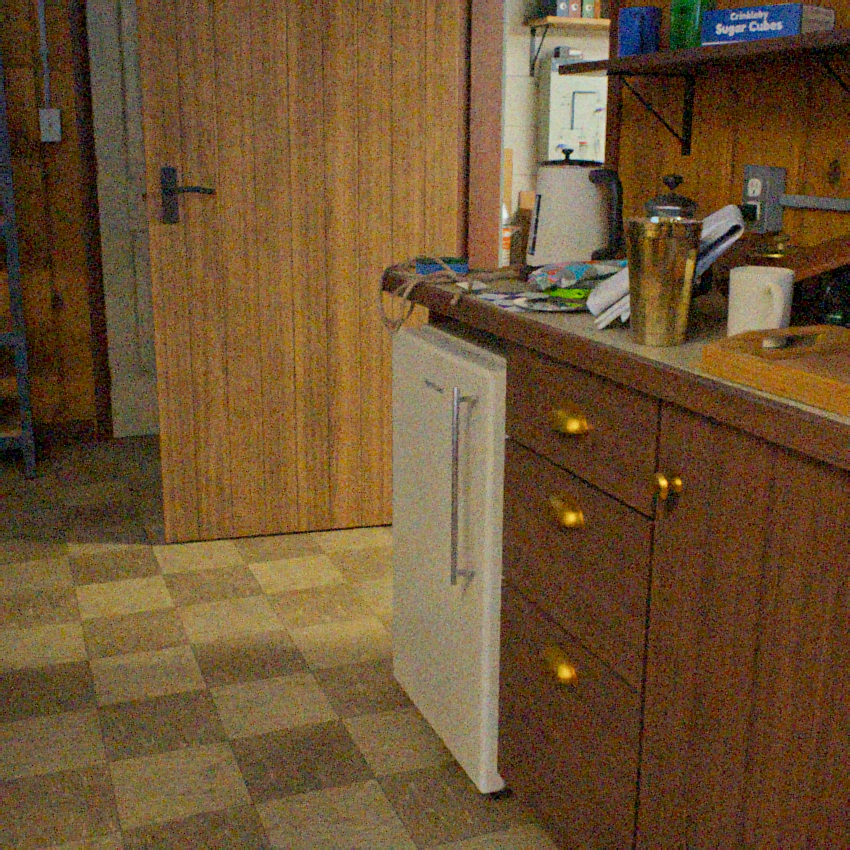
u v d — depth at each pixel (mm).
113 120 4096
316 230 3128
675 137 2134
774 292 1351
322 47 3018
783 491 1129
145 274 4268
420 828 1907
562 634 1626
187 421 3157
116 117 4098
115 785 2027
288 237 3112
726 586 1234
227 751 2142
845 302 1455
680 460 1300
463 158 3242
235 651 2562
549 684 1680
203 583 2953
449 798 1995
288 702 2331
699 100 2099
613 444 1442
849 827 1077
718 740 1273
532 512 1687
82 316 4212
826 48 1510
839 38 1446
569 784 1644
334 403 3261
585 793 1598
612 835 1531
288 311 3161
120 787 2021
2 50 3909
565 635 1617
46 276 4132
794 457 1109
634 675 1440
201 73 2950
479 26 3157
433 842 1869
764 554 1170
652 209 1611
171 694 2361
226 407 3178
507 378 1733
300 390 3224
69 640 2611
